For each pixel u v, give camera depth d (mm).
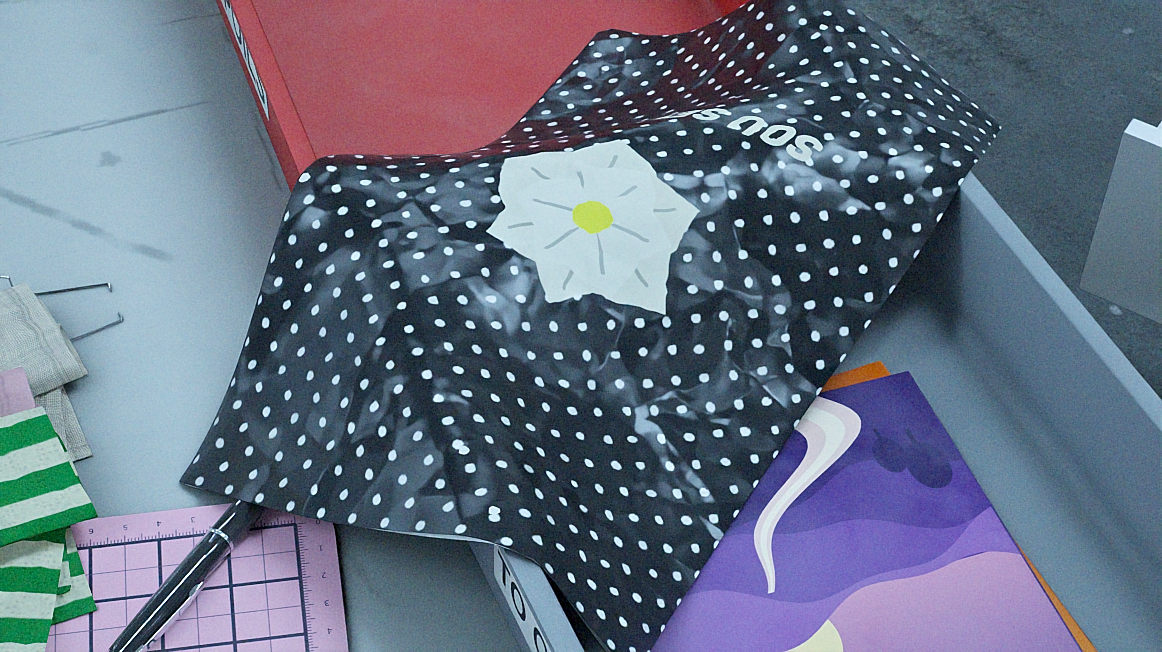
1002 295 783
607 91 914
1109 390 728
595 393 746
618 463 731
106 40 946
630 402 751
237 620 710
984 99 2286
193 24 957
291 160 841
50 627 705
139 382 792
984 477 765
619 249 764
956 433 781
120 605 712
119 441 770
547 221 764
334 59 934
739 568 724
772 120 809
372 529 744
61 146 891
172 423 777
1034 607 715
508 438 698
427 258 748
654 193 777
